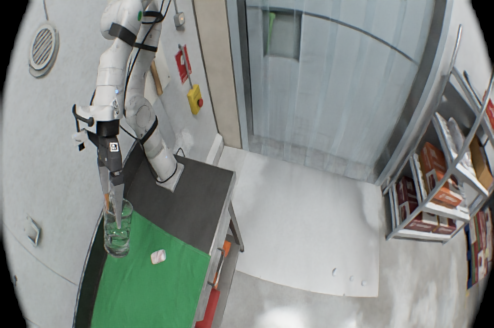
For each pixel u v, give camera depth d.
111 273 0.492
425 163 0.846
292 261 1.331
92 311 0.382
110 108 0.202
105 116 0.197
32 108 0.146
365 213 1.442
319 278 1.230
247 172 1.792
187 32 1.024
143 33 0.372
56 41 0.186
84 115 0.176
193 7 0.999
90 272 0.425
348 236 1.364
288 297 1.191
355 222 1.417
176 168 0.686
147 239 0.576
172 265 0.529
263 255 1.380
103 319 0.380
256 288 1.252
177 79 1.053
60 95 0.284
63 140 0.336
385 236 1.286
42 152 0.227
